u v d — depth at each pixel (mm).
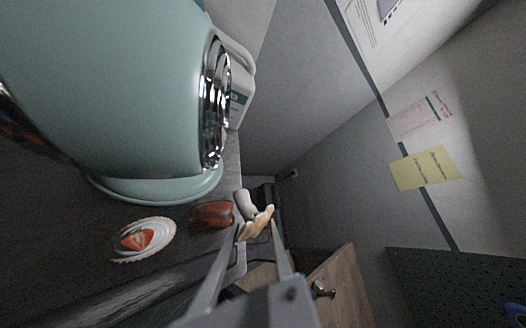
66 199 248
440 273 544
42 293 221
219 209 313
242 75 338
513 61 478
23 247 224
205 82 139
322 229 1010
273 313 66
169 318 269
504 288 460
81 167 127
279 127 765
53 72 93
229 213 325
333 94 642
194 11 138
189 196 320
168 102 118
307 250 1024
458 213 528
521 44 474
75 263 236
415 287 596
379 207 720
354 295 674
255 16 343
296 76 510
